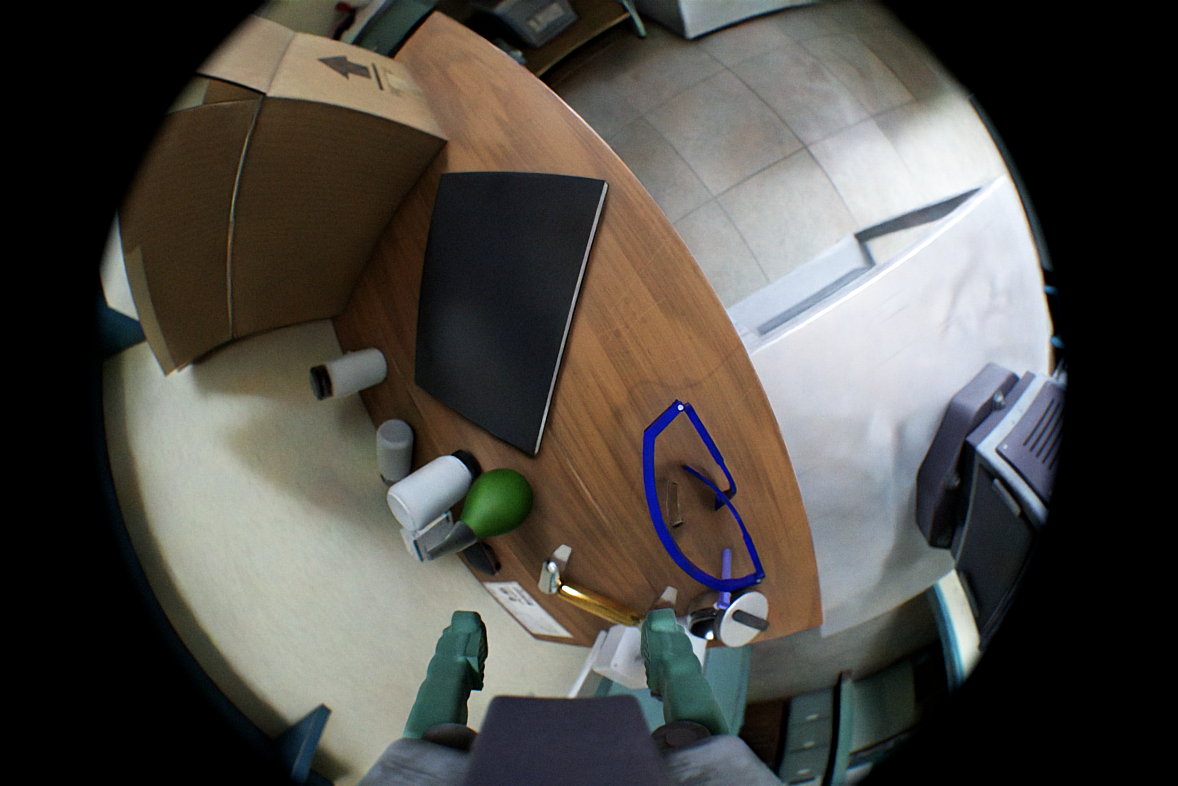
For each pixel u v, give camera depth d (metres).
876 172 0.436
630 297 0.192
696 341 0.182
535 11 0.422
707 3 0.310
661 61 0.608
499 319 0.229
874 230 0.384
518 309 0.219
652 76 0.649
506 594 0.390
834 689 0.832
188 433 0.140
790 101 0.489
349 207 0.208
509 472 0.257
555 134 0.175
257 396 0.262
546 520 0.289
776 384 0.222
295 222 0.169
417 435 0.350
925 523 0.134
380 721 0.148
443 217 0.226
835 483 0.212
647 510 0.233
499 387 0.249
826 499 0.219
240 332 0.207
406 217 0.260
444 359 0.270
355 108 0.116
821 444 0.213
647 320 0.192
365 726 0.125
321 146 0.123
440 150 0.217
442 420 0.315
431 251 0.242
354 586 0.270
